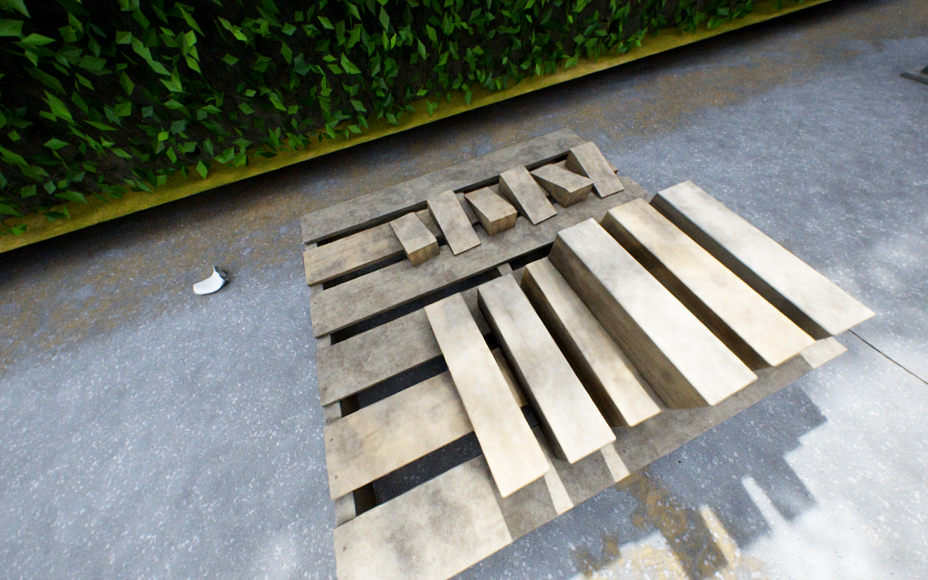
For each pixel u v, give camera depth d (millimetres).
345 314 658
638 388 437
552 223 760
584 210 776
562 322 511
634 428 483
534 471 391
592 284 474
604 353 471
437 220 746
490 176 893
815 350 527
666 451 461
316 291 722
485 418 433
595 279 461
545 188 832
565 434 412
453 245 727
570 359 534
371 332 626
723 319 399
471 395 453
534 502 440
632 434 478
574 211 778
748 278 448
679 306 414
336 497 465
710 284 429
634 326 416
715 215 503
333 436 516
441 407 528
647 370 428
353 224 825
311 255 771
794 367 514
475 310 634
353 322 650
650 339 395
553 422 422
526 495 446
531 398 473
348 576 412
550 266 578
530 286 601
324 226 830
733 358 368
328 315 660
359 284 702
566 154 945
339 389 563
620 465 456
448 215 752
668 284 465
